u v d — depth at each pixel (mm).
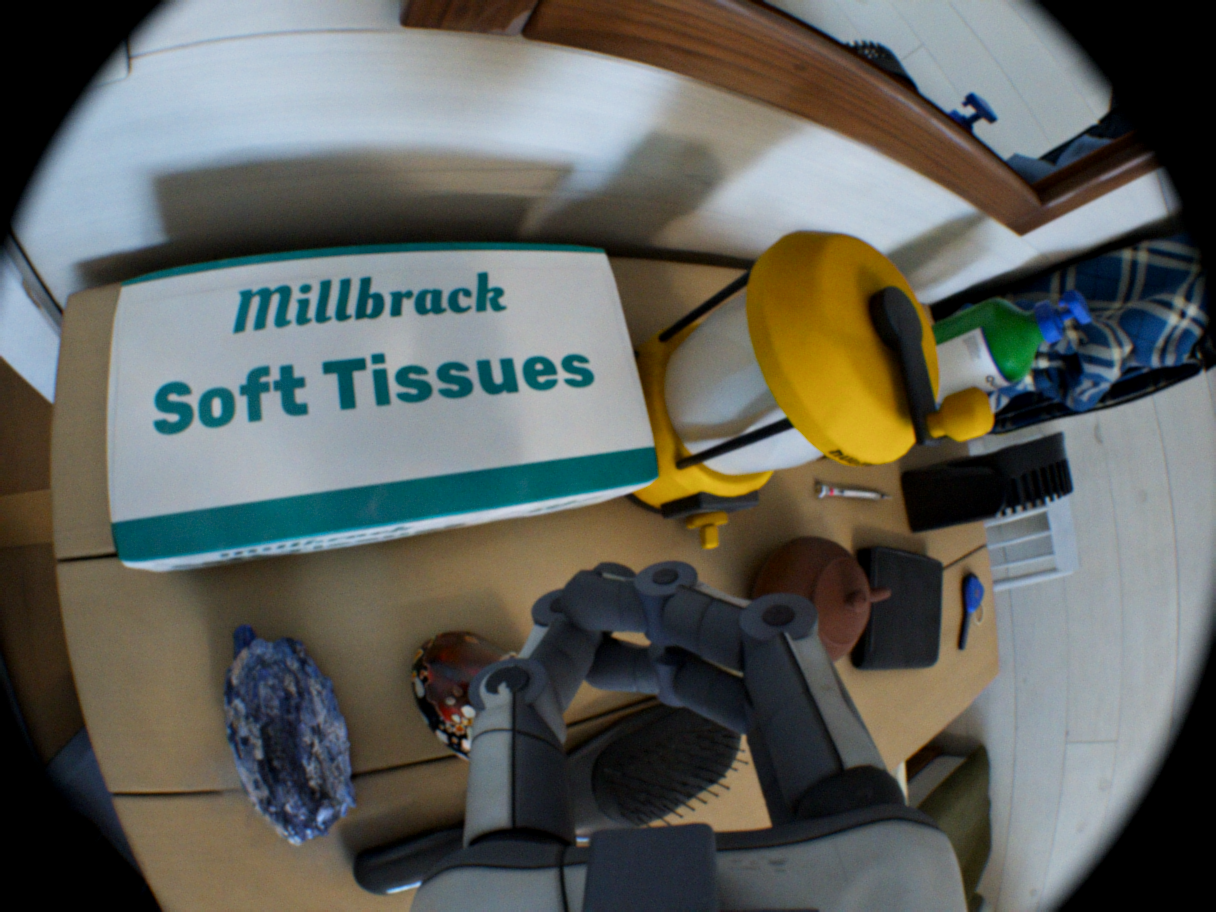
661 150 288
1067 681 1155
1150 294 393
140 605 200
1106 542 1068
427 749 250
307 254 204
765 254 209
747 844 66
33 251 173
